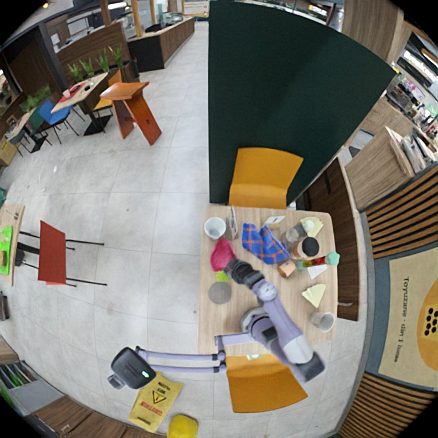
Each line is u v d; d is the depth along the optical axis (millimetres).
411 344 522
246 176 1079
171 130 1933
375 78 318
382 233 1283
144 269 1403
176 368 339
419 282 701
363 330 1229
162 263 1430
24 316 1000
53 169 1727
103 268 1373
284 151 884
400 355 584
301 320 659
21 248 880
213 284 705
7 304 956
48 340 987
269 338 430
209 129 780
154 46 2048
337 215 910
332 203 968
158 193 1642
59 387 727
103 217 1535
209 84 536
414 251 835
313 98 535
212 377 1107
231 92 571
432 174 590
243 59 422
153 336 1213
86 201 1583
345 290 741
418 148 753
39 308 1108
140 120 1525
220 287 702
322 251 769
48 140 1955
